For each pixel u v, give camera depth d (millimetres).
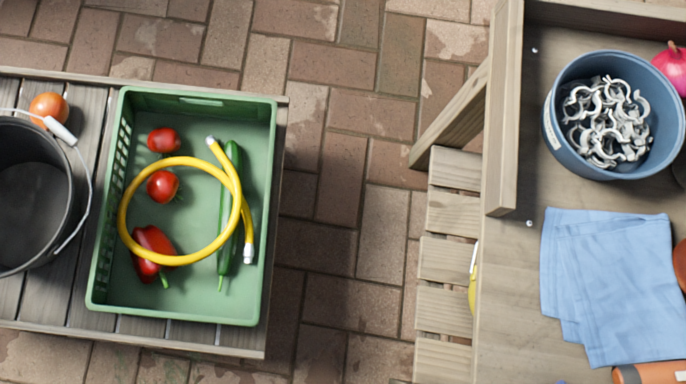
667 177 1061
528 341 985
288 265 1822
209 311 1517
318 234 1846
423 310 1521
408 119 1950
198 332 1512
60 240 1437
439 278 1543
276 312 1782
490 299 1003
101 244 1429
